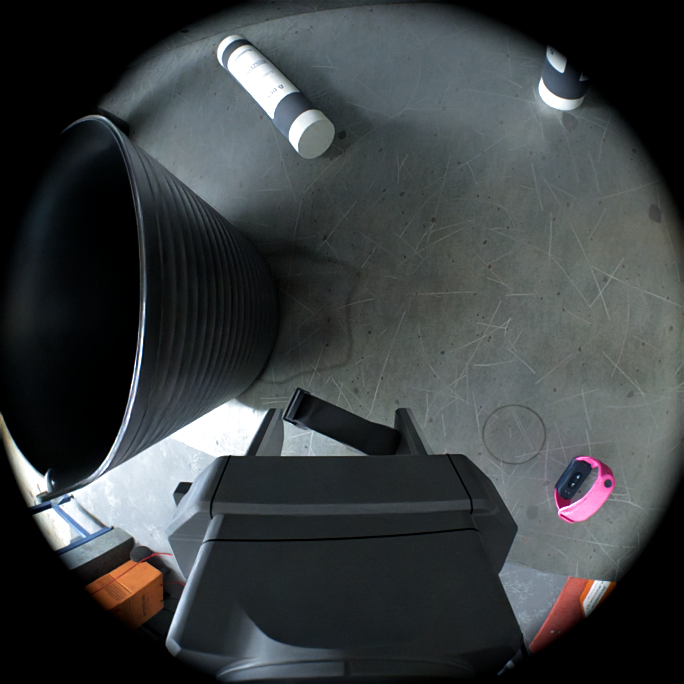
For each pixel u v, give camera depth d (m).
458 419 0.343
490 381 0.332
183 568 0.099
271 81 0.348
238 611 0.063
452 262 0.341
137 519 1.789
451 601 0.066
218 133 0.437
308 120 0.334
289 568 0.074
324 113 0.384
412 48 0.345
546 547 0.315
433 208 0.346
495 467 0.332
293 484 0.098
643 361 0.283
